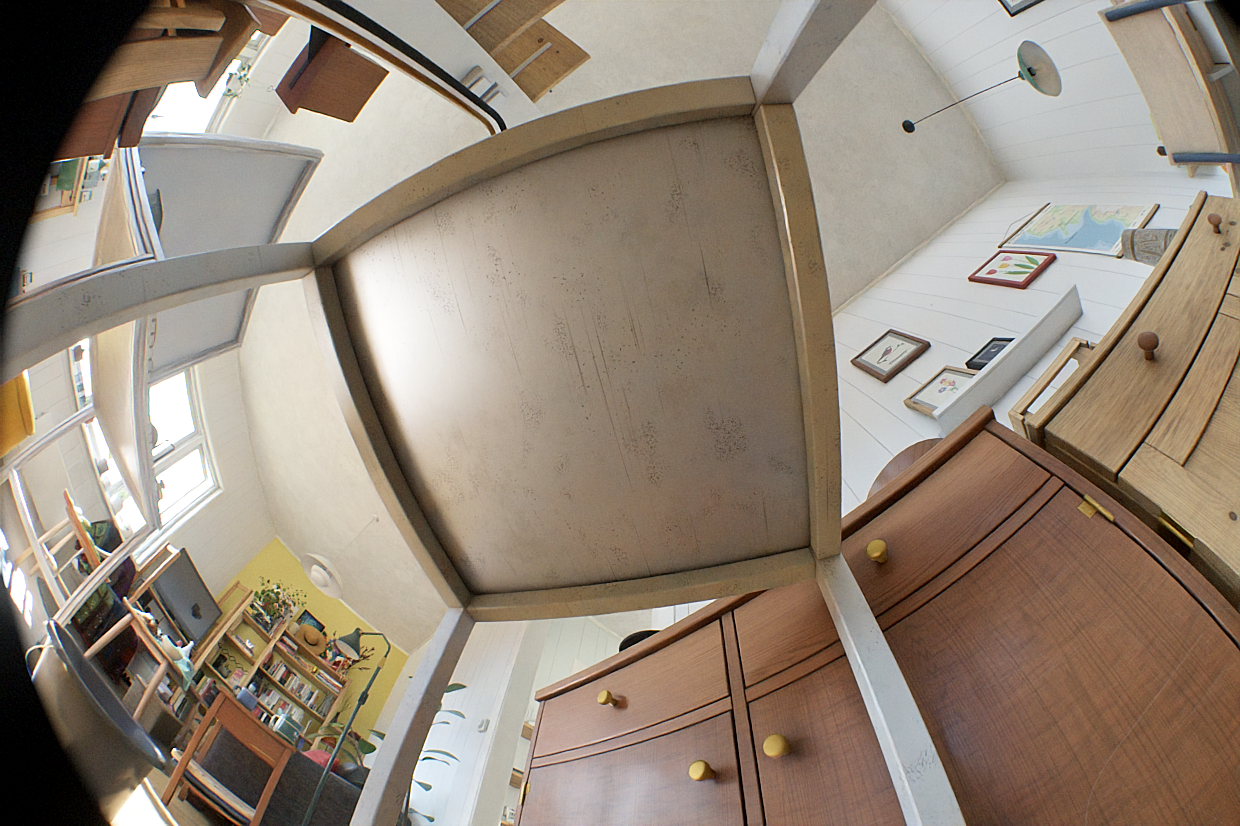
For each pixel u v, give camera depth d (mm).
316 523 2676
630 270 288
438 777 1220
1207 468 133
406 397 322
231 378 1911
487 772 1098
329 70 373
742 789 283
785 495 377
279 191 772
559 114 209
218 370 1727
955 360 1084
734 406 338
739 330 311
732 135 244
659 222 273
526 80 690
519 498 371
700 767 305
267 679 1784
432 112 1477
